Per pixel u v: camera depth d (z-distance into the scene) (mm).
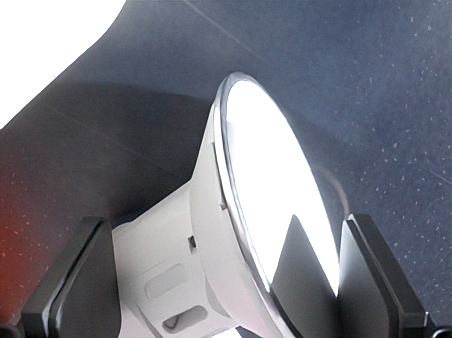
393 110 138
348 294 102
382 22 127
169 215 112
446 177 148
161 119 137
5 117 59
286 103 136
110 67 130
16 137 137
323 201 150
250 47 129
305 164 137
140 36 126
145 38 127
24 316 74
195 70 131
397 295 75
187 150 141
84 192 146
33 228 151
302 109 137
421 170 147
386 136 141
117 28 125
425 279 166
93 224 104
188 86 133
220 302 100
